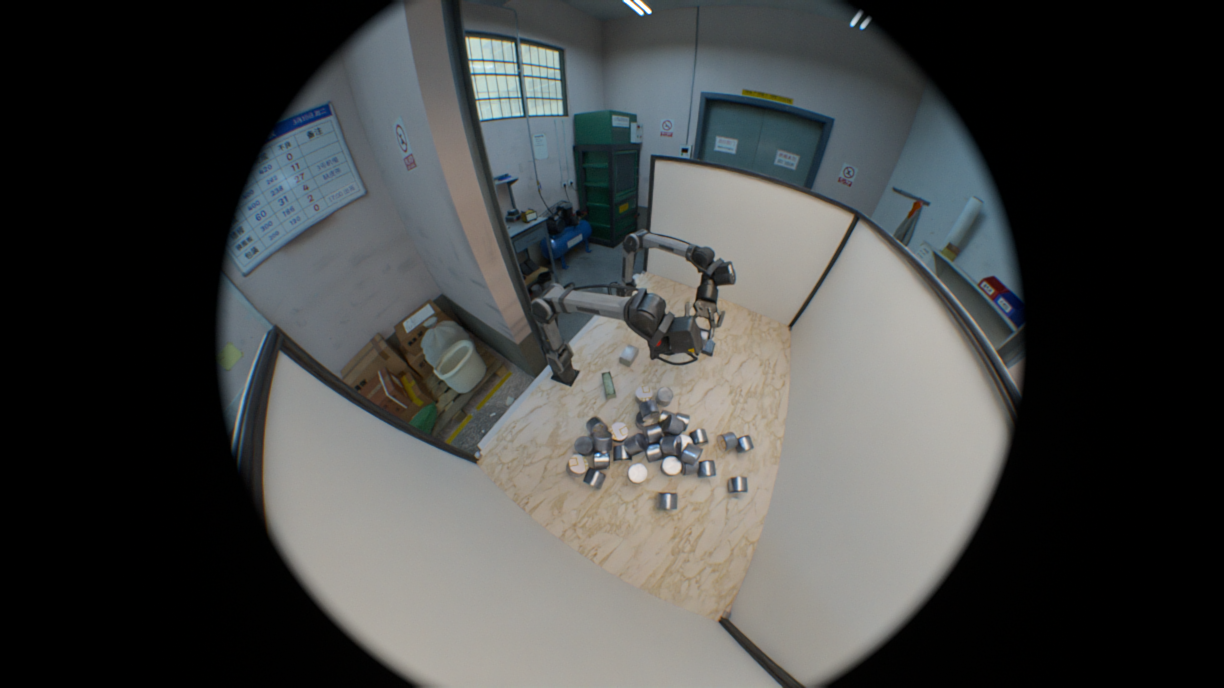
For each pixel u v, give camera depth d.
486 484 0.522
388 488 0.182
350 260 0.965
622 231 3.271
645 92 2.037
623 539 0.499
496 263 1.024
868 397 0.346
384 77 0.318
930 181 0.684
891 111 0.774
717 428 0.723
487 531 0.292
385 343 1.227
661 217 1.071
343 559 0.057
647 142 2.571
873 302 0.418
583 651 0.123
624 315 0.424
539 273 2.522
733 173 0.745
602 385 0.848
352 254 0.965
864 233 0.504
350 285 1.023
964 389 0.118
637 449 0.607
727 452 0.663
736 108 1.811
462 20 0.260
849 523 0.231
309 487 0.074
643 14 0.903
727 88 1.605
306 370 0.163
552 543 0.433
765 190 0.720
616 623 0.208
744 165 2.286
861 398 0.370
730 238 0.953
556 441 0.699
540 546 0.375
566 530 0.512
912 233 0.970
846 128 1.215
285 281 0.563
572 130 2.233
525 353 1.512
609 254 3.155
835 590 0.159
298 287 0.659
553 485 0.601
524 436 0.705
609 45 1.652
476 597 0.131
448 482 0.351
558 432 0.721
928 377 0.196
